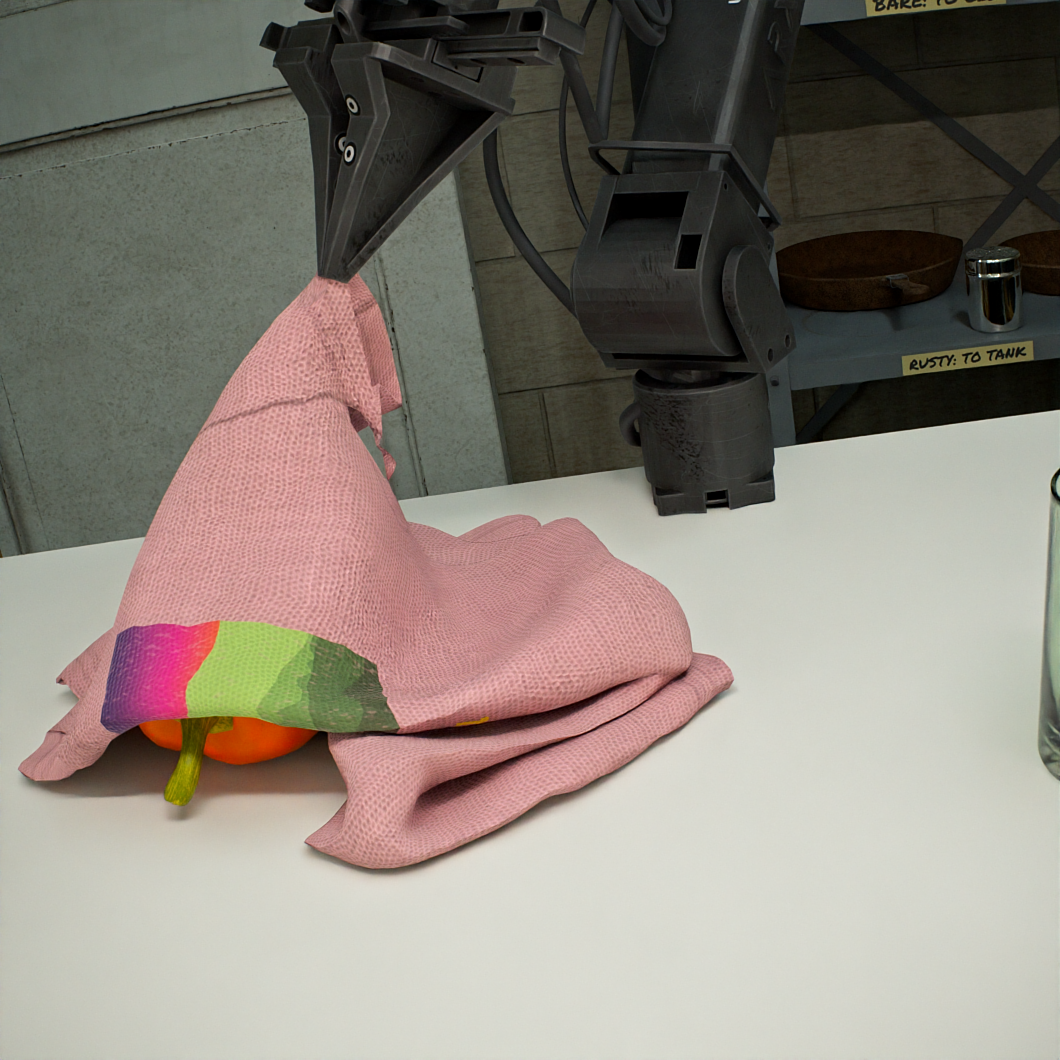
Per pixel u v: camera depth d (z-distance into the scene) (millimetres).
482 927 428
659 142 640
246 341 2014
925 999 368
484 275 2179
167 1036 400
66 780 544
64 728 554
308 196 1929
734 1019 375
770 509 675
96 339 2029
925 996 369
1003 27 2000
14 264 1994
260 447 519
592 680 502
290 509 515
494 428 2028
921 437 727
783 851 439
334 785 514
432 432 2037
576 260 644
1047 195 2080
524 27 458
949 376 2206
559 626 508
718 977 391
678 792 478
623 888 435
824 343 1800
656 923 417
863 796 458
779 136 2080
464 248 1934
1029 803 438
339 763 476
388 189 518
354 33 498
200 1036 398
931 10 1571
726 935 407
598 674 502
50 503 2134
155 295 1998
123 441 2086
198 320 2007
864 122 2066
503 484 2059
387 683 504
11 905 471
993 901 399
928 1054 349
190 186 1934
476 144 515
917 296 1890
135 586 508
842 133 2074
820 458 722
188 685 475
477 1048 380
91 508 2132
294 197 1931
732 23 659
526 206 2137
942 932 391
